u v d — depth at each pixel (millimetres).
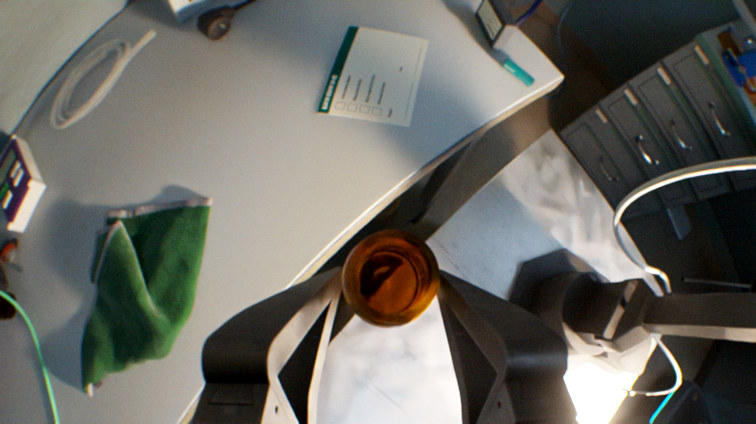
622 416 1584
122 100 165
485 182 1196
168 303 229
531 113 1222
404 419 446
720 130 602
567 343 430
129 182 199
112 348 213
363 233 857
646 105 767
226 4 182
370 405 429
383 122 285
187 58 189
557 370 83
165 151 210
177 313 233
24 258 134
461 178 1163
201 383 259
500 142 1194
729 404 1508
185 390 254
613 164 1086
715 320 234
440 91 298
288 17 222
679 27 727
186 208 227
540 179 471
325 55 250
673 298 297
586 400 548
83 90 122
